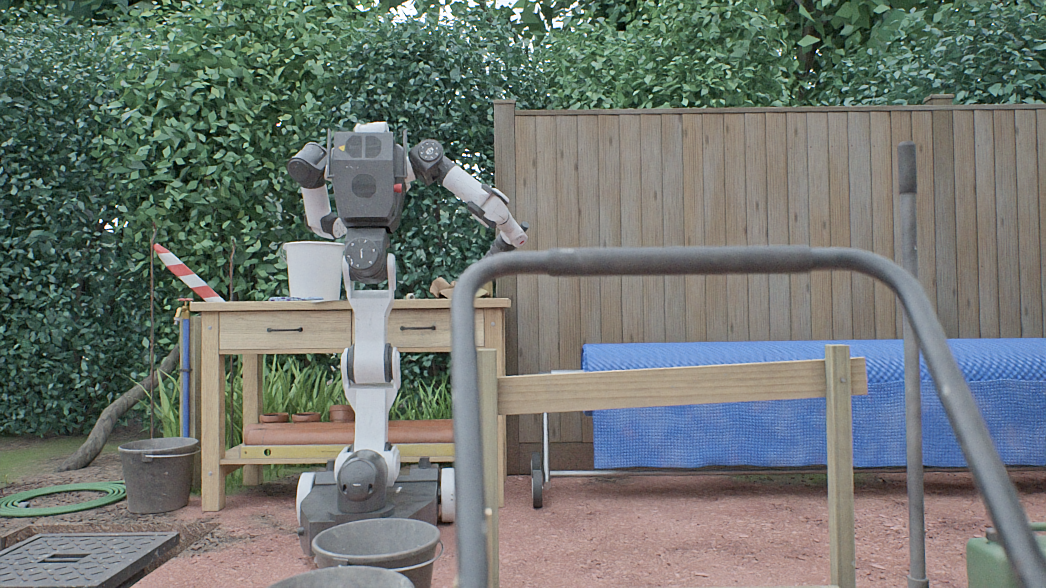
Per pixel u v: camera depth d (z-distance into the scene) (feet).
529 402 6.365
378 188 8.137
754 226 11.861
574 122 11.913
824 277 11.848
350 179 8.101
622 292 11.824
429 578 5.742
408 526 6.261
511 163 11.876
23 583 7.269
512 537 8.556
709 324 11.818
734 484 10.970
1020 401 9.971
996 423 9.967
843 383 6.197
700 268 2.725
